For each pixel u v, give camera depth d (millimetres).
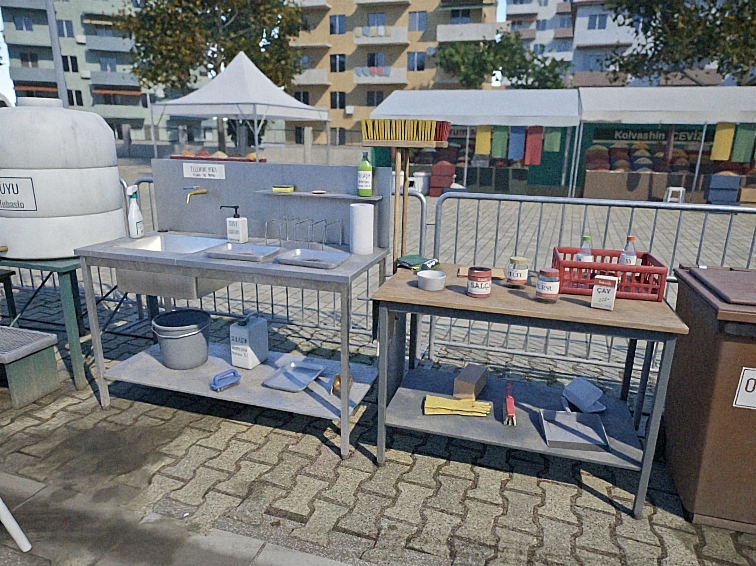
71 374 3041
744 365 1715
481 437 2092
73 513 1941
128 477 2144
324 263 2113
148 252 2378
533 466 2271
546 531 1893
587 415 2204
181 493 2054
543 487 2134
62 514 1935
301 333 3756
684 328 1714
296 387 2515
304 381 2579
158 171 2852
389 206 2516
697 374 1875
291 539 1839
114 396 2800
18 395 2639
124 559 1736
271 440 2424
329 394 2457
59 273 2672
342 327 2122
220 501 2015
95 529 1866
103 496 2037
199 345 2684
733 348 1708
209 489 2086
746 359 1707
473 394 2368
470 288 1999
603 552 1805
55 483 2107
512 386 2532
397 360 2647
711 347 1750
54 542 1801
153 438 2419
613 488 2141
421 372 2664
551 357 3074
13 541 1799
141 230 2714
